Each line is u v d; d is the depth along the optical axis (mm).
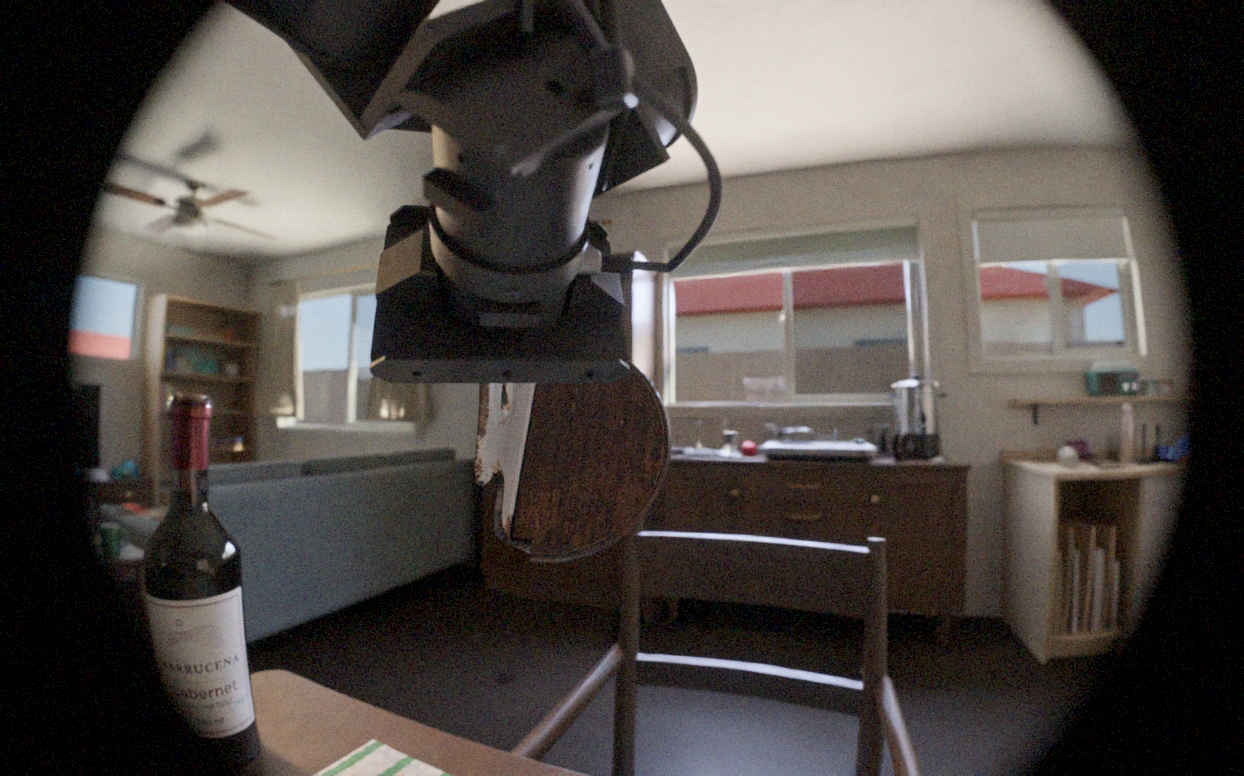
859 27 1615
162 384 3402
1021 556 2023
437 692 1686
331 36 141
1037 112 1980
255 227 3419
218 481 1711
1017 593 2035
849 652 1995
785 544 734
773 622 2346
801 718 1539
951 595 1937
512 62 140
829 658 1953
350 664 1835
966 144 2336
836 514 2121
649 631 2267
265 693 428
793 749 1378
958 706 1513
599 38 139
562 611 2499
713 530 2305
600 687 661
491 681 1787
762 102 2110
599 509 330
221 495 1592
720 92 2049
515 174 136
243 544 1647
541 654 2024
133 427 3377
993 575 2257
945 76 1833
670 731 1495
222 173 2558
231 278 4215
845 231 2625
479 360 203
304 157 2482
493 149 126
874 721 615
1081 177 2207
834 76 1903
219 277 4105
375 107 152
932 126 2207
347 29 138
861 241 2594
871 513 2073
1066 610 1730
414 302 212
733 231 2810
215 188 2733
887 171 2554
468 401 3366
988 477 2302
